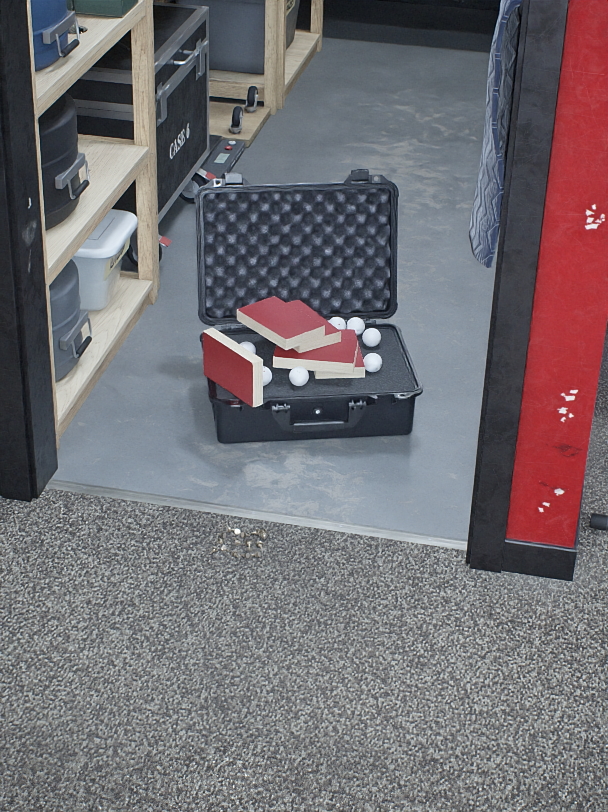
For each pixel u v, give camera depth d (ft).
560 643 9.177
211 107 16.590
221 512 10.239
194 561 9.775
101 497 10.360
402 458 10.877
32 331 9.784
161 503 10.310
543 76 8.071
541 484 9.413
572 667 8.993
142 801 7.990
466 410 11.467
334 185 11.426
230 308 11.599
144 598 9.438
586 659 9.058
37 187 9.529
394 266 11.662
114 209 12.349
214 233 11.434
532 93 8.130
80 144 12.058
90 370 11.370
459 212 14.598
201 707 8.614
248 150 15.806
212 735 8.424
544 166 8.320
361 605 9.437
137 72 11.767
